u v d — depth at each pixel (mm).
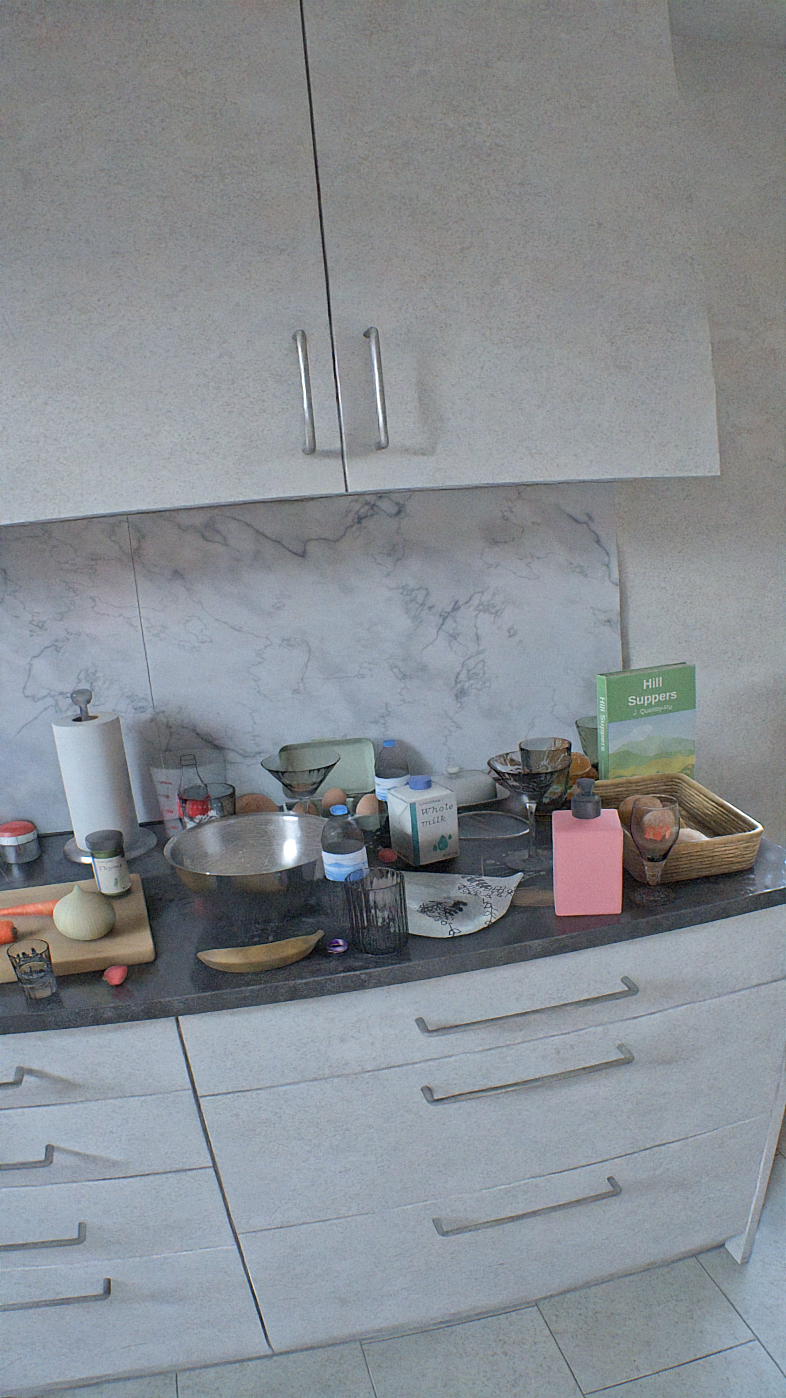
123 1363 1117
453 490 1506
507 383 1144
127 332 1031
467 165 1059
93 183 973
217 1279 1105
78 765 1341
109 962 1024
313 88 994
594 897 1076
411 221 1065
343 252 1059
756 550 1669
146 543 1423
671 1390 1115
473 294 1106
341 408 1109
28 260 982
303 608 1501
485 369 1133
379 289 1080
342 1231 1123
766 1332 1192
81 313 1013
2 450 1034
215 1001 970
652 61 1066
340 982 996
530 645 1600
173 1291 1096
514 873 1231
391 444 1133
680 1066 1169
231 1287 1114
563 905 1084
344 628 1524
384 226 1060
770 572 1686
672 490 1603
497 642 1586
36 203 965
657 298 1156
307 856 1237
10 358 1009
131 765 1503
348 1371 1201
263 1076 1030
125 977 1006
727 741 1754
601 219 1112
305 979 986
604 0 1031
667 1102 1183
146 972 1016
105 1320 1088
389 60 1001
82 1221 1034
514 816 1442
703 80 1420
